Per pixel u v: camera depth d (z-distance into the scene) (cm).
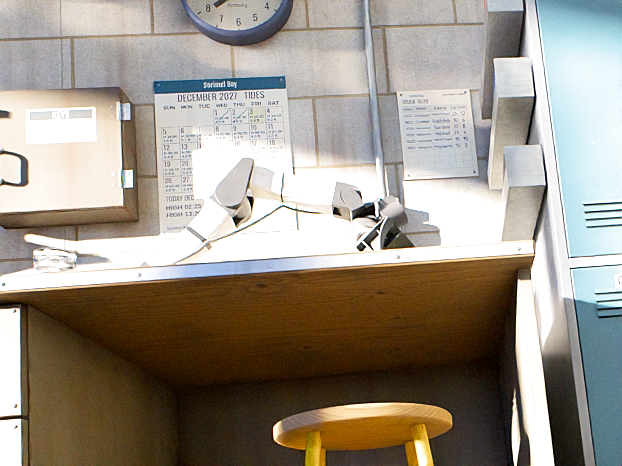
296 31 193.5
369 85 190.2
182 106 186.5
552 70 148.7
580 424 137.4
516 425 148.4
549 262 153.5
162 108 185.9
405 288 125.5
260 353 153.2
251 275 112.8
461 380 180.6
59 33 186.9
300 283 117.9
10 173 171.1
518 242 117.8
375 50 194.8
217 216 153.7
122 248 179.6
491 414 179.9
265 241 183.4
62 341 122.6
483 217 190.2
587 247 143.2
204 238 153.0
